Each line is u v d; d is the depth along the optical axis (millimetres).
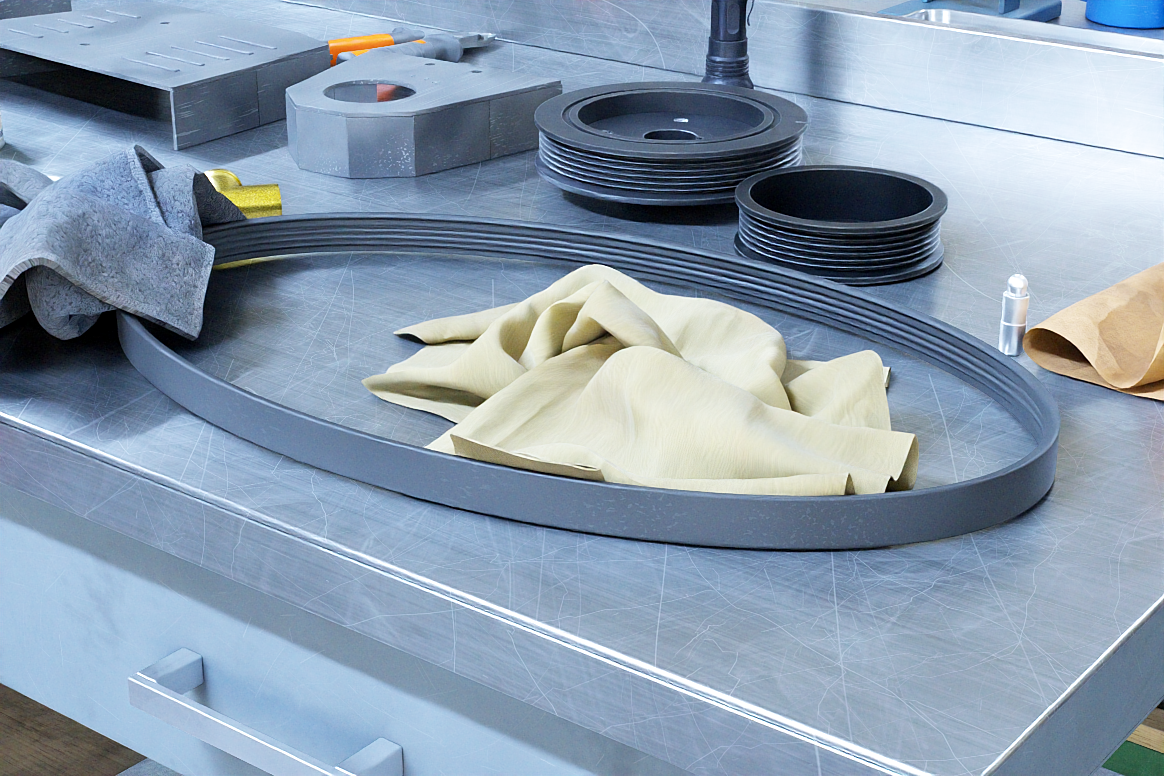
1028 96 1229
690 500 714
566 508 729
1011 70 1231
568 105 1138
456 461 741
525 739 739
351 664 790
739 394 767
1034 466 743
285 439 788
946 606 682
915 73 1273
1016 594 690
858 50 1293
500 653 687
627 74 1383
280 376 872
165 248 900
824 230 970
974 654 652
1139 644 907
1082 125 1213
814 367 874
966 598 687
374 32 1503
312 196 1118
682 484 723
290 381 867
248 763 854
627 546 723
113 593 878
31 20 1356
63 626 911
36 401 846
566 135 1078
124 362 887
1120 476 779
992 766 593
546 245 1005
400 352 899
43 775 1640
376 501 757
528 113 1197
